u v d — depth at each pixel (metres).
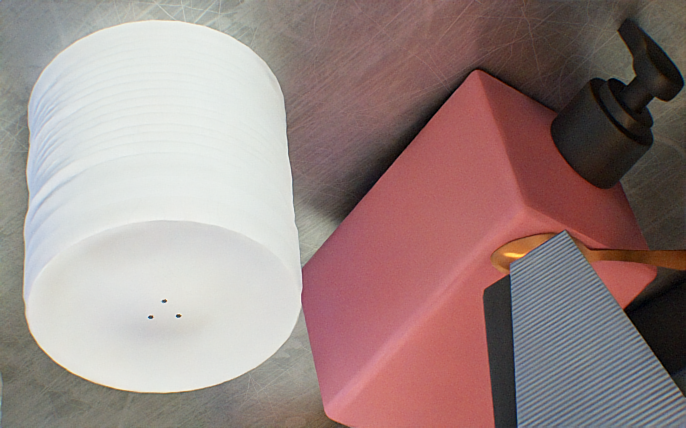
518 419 0.066
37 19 0.600
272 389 0.799
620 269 0.619
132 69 0.594
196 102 0.587
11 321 0.738
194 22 0.609
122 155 0.571
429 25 0.622
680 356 0.733
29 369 0.767
